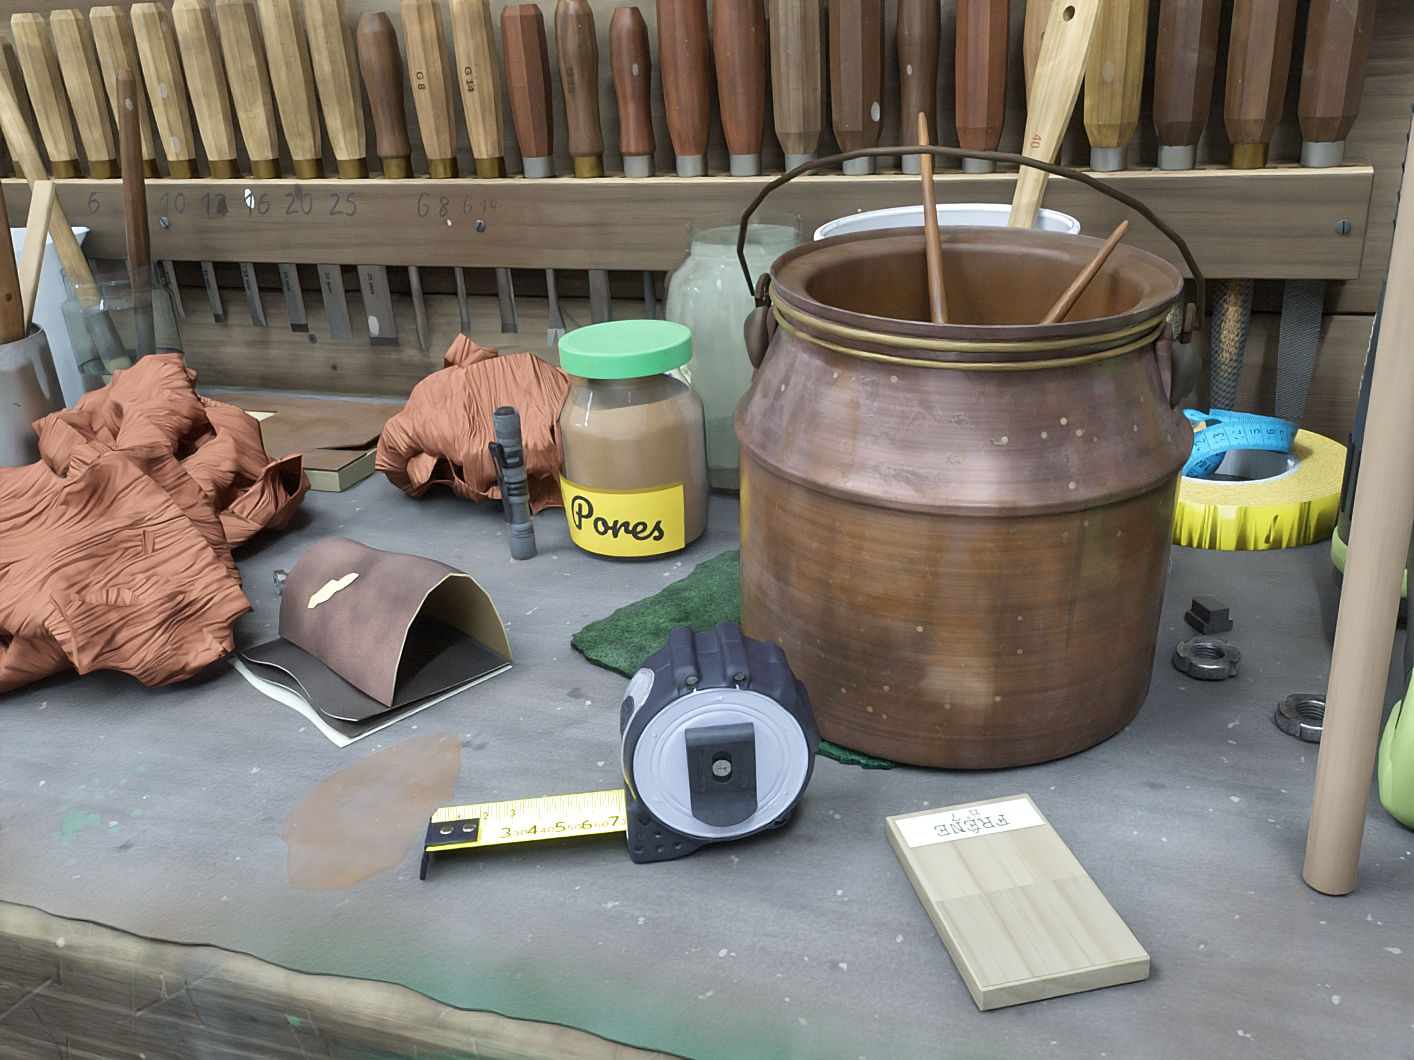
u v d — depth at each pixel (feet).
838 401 1.572
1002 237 1.900
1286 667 1.881
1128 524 1.579
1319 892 1.443
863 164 2.702
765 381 1.705
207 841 1.656
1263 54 2.363
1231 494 2.260
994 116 2.575
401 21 3.059
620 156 3.002
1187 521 2.252
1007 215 2.462
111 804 1.747
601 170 2.931
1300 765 1.660
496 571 2.352
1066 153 2.672
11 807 1.757
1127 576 1.616
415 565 1.943
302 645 2.064
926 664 1.611
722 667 1.477
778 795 1.523
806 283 1.730
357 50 3.126
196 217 3.281
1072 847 1.536
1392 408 1.219
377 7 3.066
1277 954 1.360
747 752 1.470
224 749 1.853
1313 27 2.340
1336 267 2.440
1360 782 1.374
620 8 2.755
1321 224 2.421
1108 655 1.654
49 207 2.772
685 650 1.500
